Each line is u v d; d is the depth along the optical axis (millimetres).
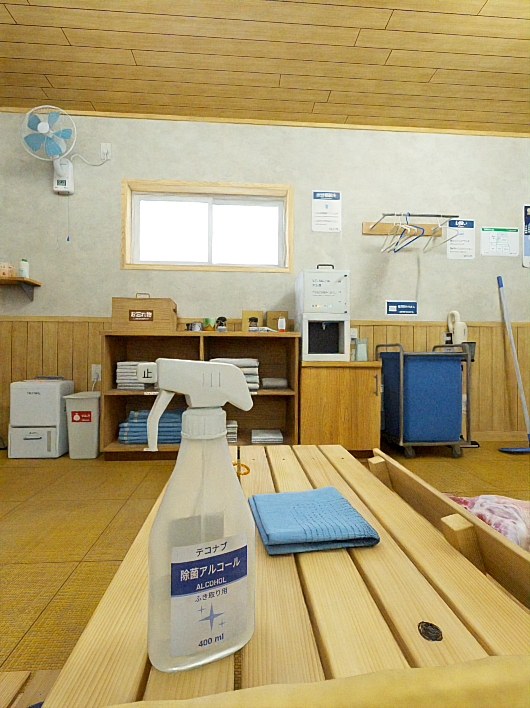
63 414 2108
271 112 2367
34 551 1100
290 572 369
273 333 2038
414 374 2080
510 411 2560
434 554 404
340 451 830
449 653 270
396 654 269
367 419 2036
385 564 385
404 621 303
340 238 2487
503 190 2570
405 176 2522
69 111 2357
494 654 274
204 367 272
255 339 2431
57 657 718
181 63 1972
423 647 276
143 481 1703
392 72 2025
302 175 2472
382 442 2486
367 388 2037
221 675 251
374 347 2497
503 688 66
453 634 289
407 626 297
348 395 2029
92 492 1566
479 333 2550
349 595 335
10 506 1419
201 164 2426
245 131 2448
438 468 1926
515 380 2565
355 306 2490
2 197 2337
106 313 2376
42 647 742
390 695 64
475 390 2544
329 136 2488
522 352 2570
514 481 1734
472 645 278
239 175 2443
